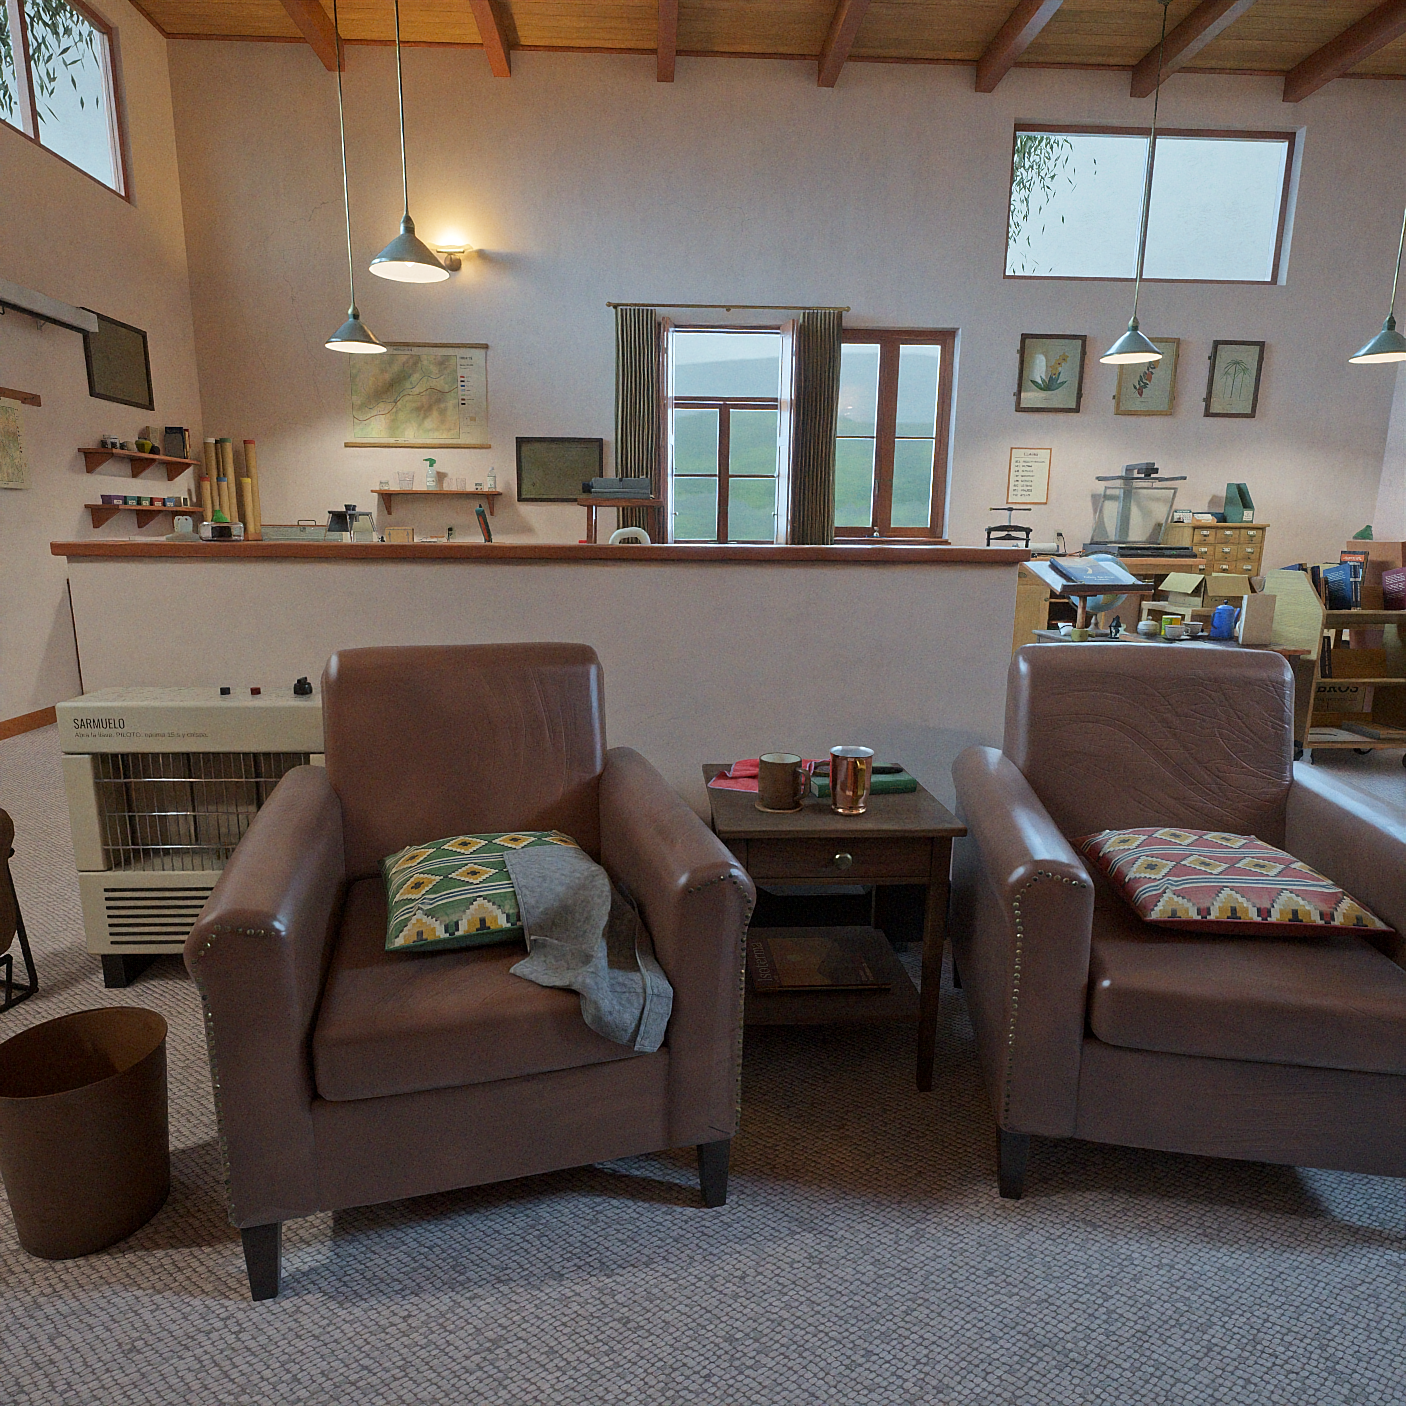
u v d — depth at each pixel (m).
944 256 6.662
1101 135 6.656
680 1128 1.388
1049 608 7.193
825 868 1.659
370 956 1.405
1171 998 1.334
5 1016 2.009
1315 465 7.102
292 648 2.220
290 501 6.788
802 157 6.482
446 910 1.382
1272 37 6.065
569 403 6.743
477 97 6.306
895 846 1.657
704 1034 1.362
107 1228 1.362
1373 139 6.641
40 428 4.867
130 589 2.173
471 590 2.213
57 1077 1.476
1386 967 1.394
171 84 6.201
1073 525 7.106
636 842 1.541
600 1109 1.354
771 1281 1.319
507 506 6.871
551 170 6.421
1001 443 6.952
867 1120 1.680
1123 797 1.883
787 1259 1.359
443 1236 1.397
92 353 5.317
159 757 2.123
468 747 1.804
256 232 6.411
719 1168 1.450
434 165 6.379
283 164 6.332
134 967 2.169
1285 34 6.027
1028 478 7.006
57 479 5.007
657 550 2.193
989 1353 1.207
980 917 1.642
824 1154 1.588
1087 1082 1.410
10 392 4.606
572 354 6.675
